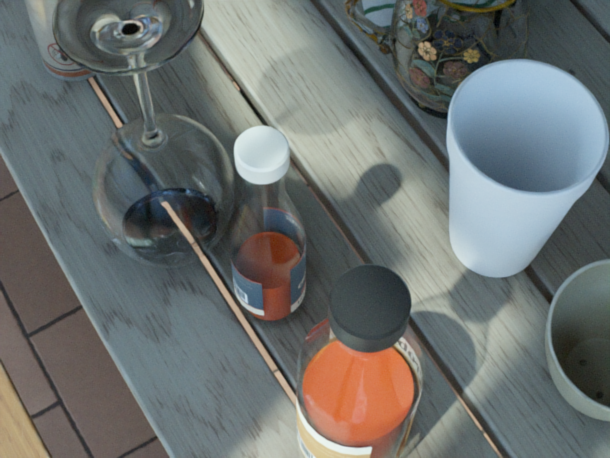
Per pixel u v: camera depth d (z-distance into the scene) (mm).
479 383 675
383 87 795
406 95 777
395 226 727
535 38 804
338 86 781
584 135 633
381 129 763
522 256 675
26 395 1443
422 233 725
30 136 761
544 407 667
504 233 637
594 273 643
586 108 622
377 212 732
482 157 696
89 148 756
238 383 675
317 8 834
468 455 653
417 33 692
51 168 748
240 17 811
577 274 632
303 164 751
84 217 730
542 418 664
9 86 782
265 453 654
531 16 814
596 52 799
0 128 764
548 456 652
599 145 610
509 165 705
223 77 784
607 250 719
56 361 1467
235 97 776
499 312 698
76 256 716
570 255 717
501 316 697
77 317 1499
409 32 698
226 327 693
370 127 764
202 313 697
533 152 685
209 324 694
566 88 628
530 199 585
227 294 1517
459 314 697
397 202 736
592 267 636
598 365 675
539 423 662
